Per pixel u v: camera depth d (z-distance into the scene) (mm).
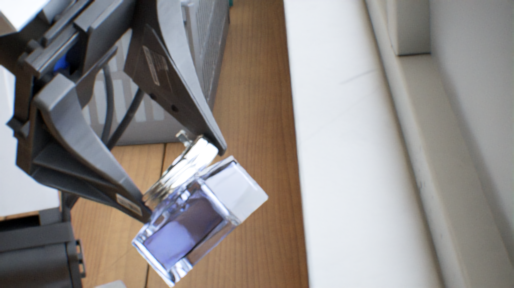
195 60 1387
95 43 641
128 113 853
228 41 1728
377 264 756
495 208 708
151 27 663
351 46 1100
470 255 664
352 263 760
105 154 651
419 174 826
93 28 621
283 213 1253
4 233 916
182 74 680
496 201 716
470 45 932
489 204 713
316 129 945
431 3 918
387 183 853
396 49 934
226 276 1151
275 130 1440
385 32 1007
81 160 643
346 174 871
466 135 800
